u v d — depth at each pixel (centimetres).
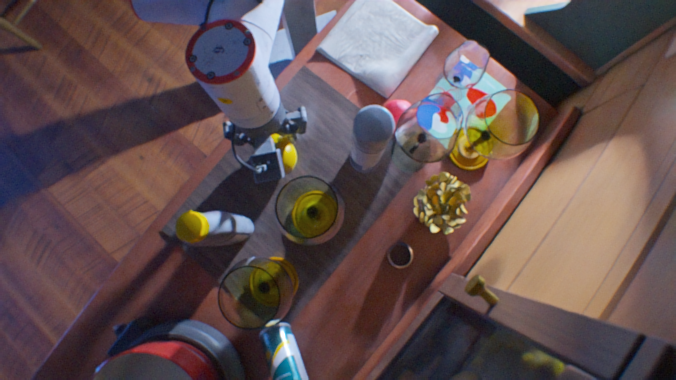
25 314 154.8
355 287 69.5
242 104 45.3
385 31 74.9
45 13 172.5
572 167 54.2
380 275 69.7
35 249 158.3
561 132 65.0
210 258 70.1
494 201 69.6
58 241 158.7
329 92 73.7
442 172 68.8
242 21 41.8
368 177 71.7
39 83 167.8
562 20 67.5
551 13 68.1
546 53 74.2
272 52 166.6
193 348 59.4
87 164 162.7
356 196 71.3
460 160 71.2
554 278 38.2
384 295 69.2
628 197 35.6
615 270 30.2
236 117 49.1
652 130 39.4
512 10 73.7
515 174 69.5
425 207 68.8
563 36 70.6
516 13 73.6
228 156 72.4
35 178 162.2
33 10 172.9
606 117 54.7
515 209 64.2
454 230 70.5
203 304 69.3
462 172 71.8
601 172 44.6
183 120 164.6
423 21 75.6
